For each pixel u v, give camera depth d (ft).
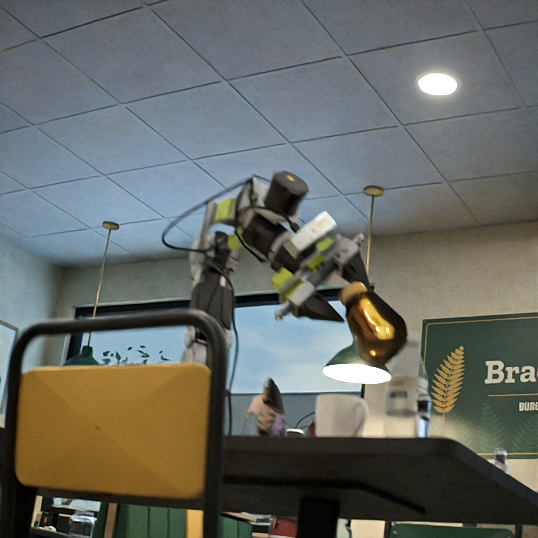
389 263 18.294
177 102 14.690
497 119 13.927
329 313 4.746
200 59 13.435
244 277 19.955
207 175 16.991
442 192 16.462
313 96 14.040
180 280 20.822
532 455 15.427
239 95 14.256
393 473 4.579
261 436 4.489
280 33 12.609
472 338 16.805
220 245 5.817
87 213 19.344
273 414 4.769
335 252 4.887
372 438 4.197
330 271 4.886
